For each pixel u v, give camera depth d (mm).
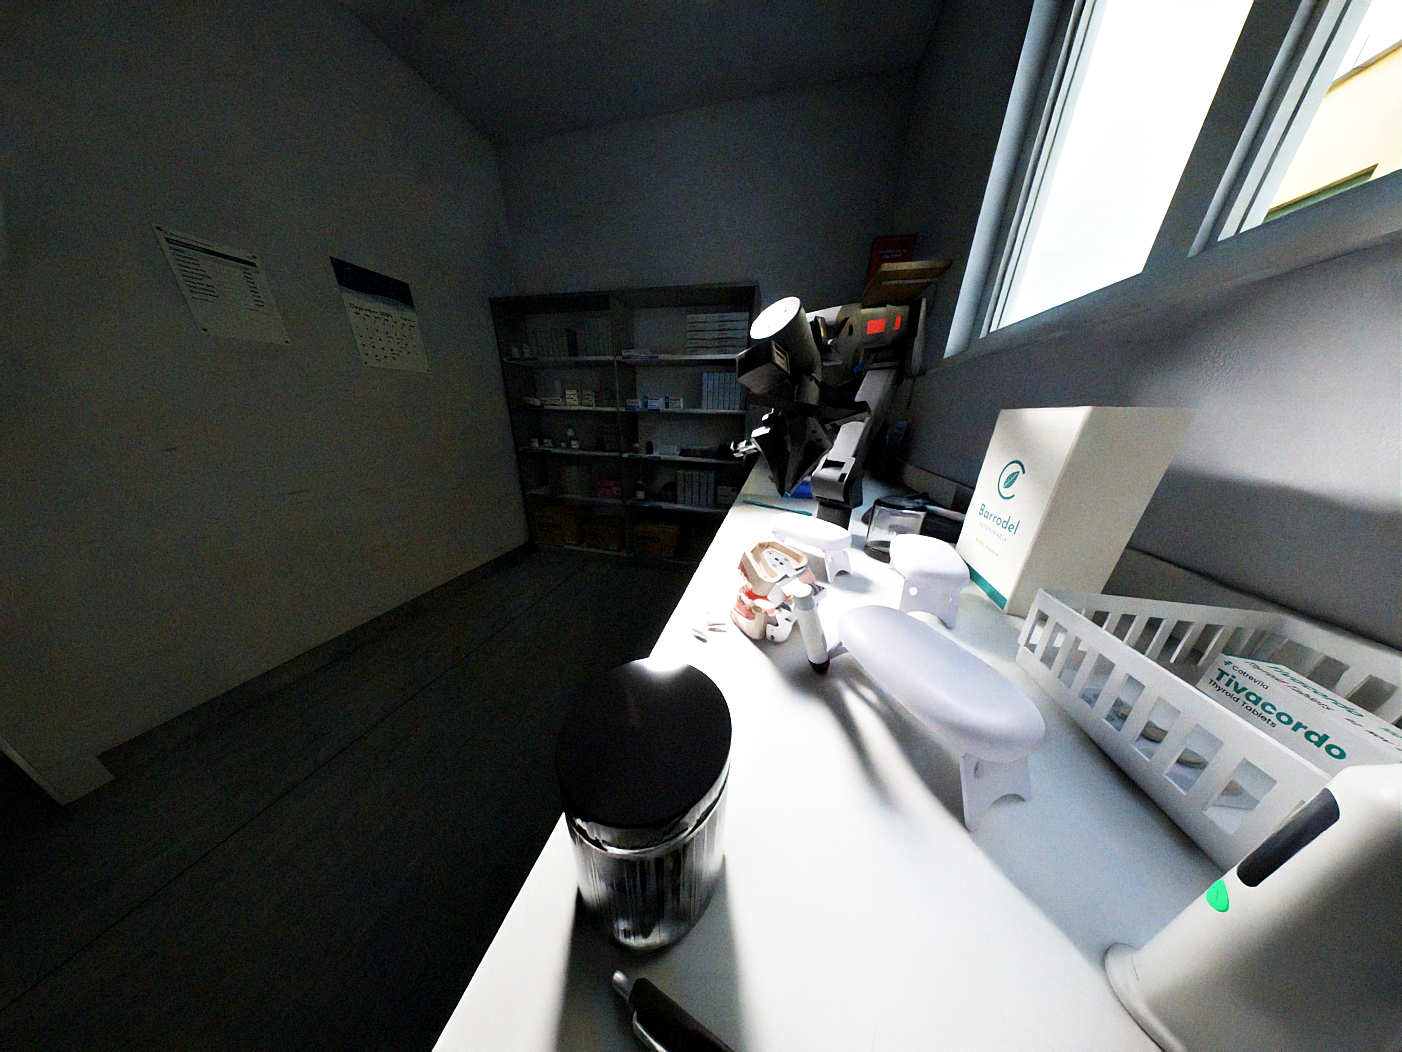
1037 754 214
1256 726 217
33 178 788
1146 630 346
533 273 2129
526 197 1989
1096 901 149
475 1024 115
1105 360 454
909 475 1042
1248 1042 100
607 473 2468
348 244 1350
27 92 773
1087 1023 119
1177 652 267
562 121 1756
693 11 1259
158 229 946
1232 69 389
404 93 1483
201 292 1026
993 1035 116
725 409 1914
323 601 1387
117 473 925
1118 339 439
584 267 2041
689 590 400
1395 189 273
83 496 883
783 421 361
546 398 2239
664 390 2155
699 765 116
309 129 1213
